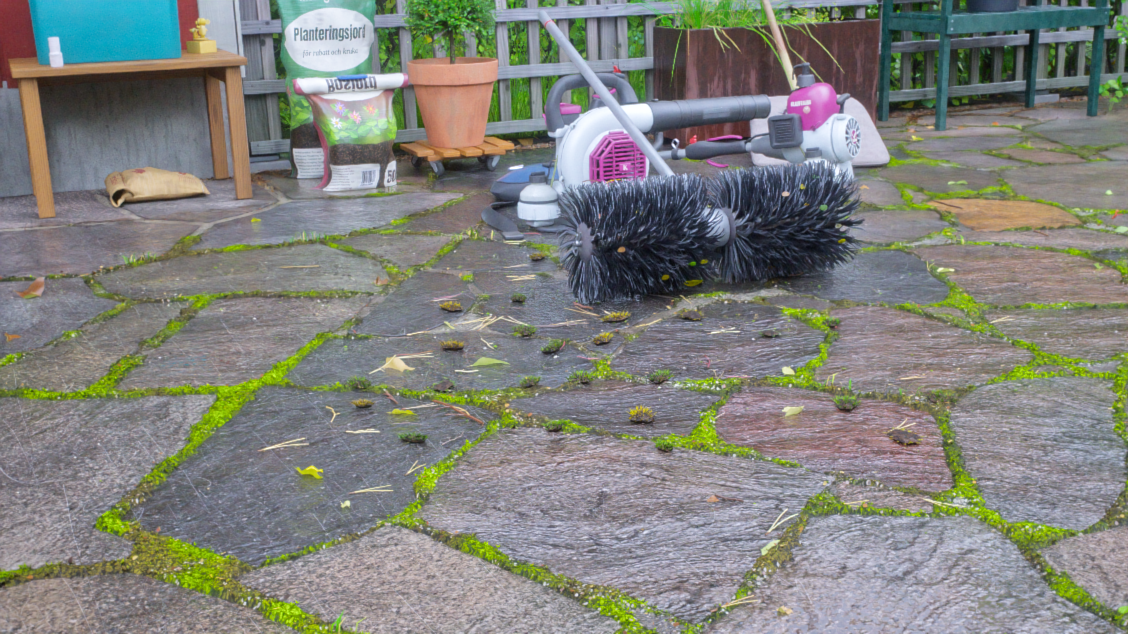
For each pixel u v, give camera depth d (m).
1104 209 3.463
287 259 3.125
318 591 1.486
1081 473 1.762
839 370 2.212
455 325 2.542
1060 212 3.440
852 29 4.799
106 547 1.613
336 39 4.163
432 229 3.426
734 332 2.444
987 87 5.595
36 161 3.644
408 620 1.417
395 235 3.366
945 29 4.838
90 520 1.692
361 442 1.939
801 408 2.018
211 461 1.881
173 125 4.255
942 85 4.901
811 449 1.874
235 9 4.231
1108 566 1.498
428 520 1.669
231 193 4.015
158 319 2.630
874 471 1.790
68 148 4.141
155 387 2.218
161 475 1.822
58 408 2.124
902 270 2.867
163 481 1.818
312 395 2.149
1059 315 2.506
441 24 4.181
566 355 2.330
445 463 1.840
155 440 1.971
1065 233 3.195
